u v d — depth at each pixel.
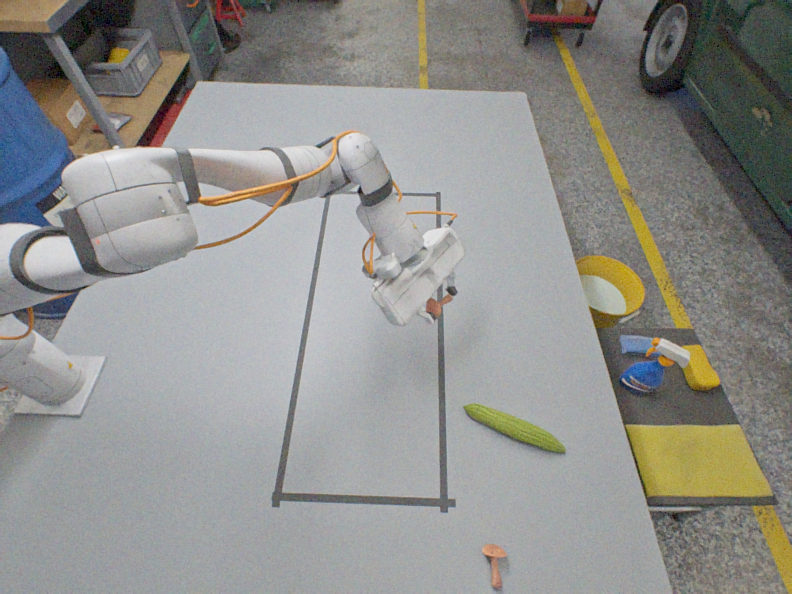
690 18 2.446
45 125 1.398
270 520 0.672
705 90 2.360
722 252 2.044
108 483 0.699
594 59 3.144
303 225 1.049
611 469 0.727
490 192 1.133
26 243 0.415
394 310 0.668
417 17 3.505
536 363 0.841
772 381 1.654
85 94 1.633
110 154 0.356
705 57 2.347
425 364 0.835
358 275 0.961
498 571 0.624
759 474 1.039
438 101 1.387
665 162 2.443
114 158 0.355
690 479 1.032
